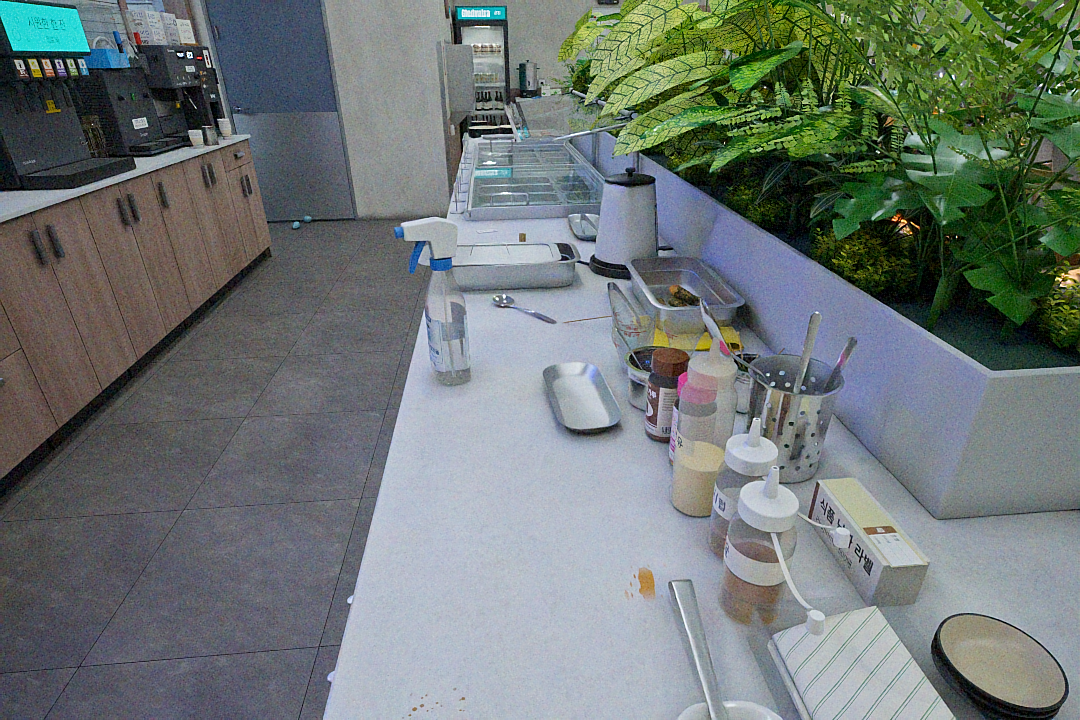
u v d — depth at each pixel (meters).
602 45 1.392
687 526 0.674
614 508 0.702
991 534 0.657
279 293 3.963
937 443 0.669
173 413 2.628
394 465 0.782
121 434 2.485
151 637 1.607
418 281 4.142
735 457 0.576
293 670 1.515
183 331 3.413
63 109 2.763
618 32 1.379
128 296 2.825
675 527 0.673
